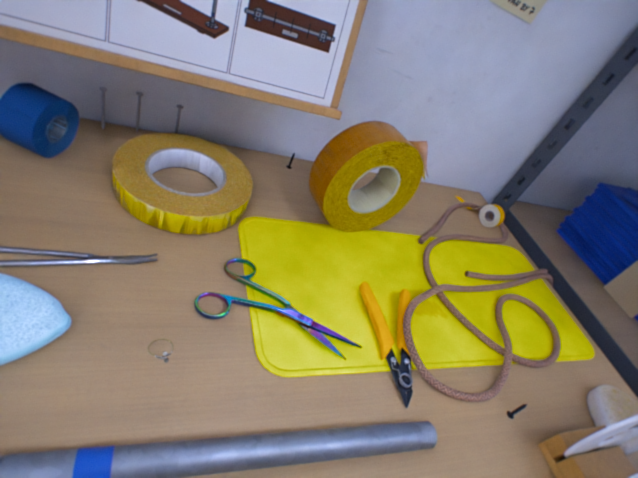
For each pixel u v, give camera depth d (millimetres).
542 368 460
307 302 398
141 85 468
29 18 313
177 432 276
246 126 538
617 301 635
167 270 366
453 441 351
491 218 674
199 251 395
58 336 287
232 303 367
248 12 361
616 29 564
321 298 409
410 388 367
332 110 417
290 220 478
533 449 376
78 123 426
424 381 385
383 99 558
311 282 419
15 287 286
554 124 668
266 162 549
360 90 539
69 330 297
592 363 501
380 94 551
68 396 267
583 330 546
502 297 514
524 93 607
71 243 349
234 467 260
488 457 352
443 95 576
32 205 362
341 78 418
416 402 365
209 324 343
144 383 290
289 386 330
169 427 276
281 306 383
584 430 378
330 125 568
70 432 254
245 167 475
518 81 589
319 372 348
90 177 411
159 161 447
